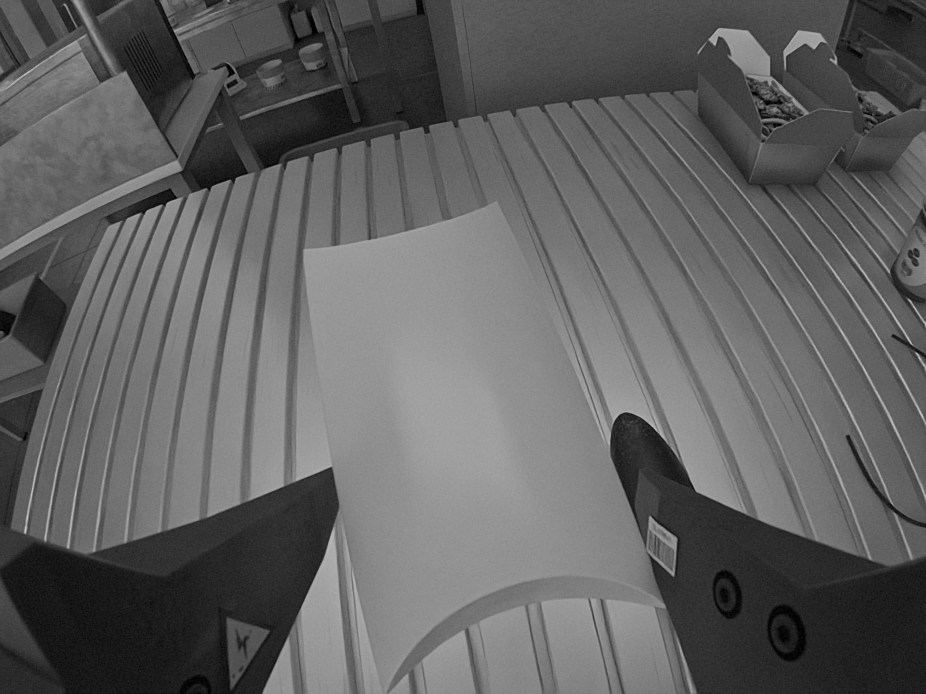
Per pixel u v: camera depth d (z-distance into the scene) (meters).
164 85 0.824
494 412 0.094
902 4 1.235
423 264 0.113
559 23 0.675
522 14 0.655
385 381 0.100
